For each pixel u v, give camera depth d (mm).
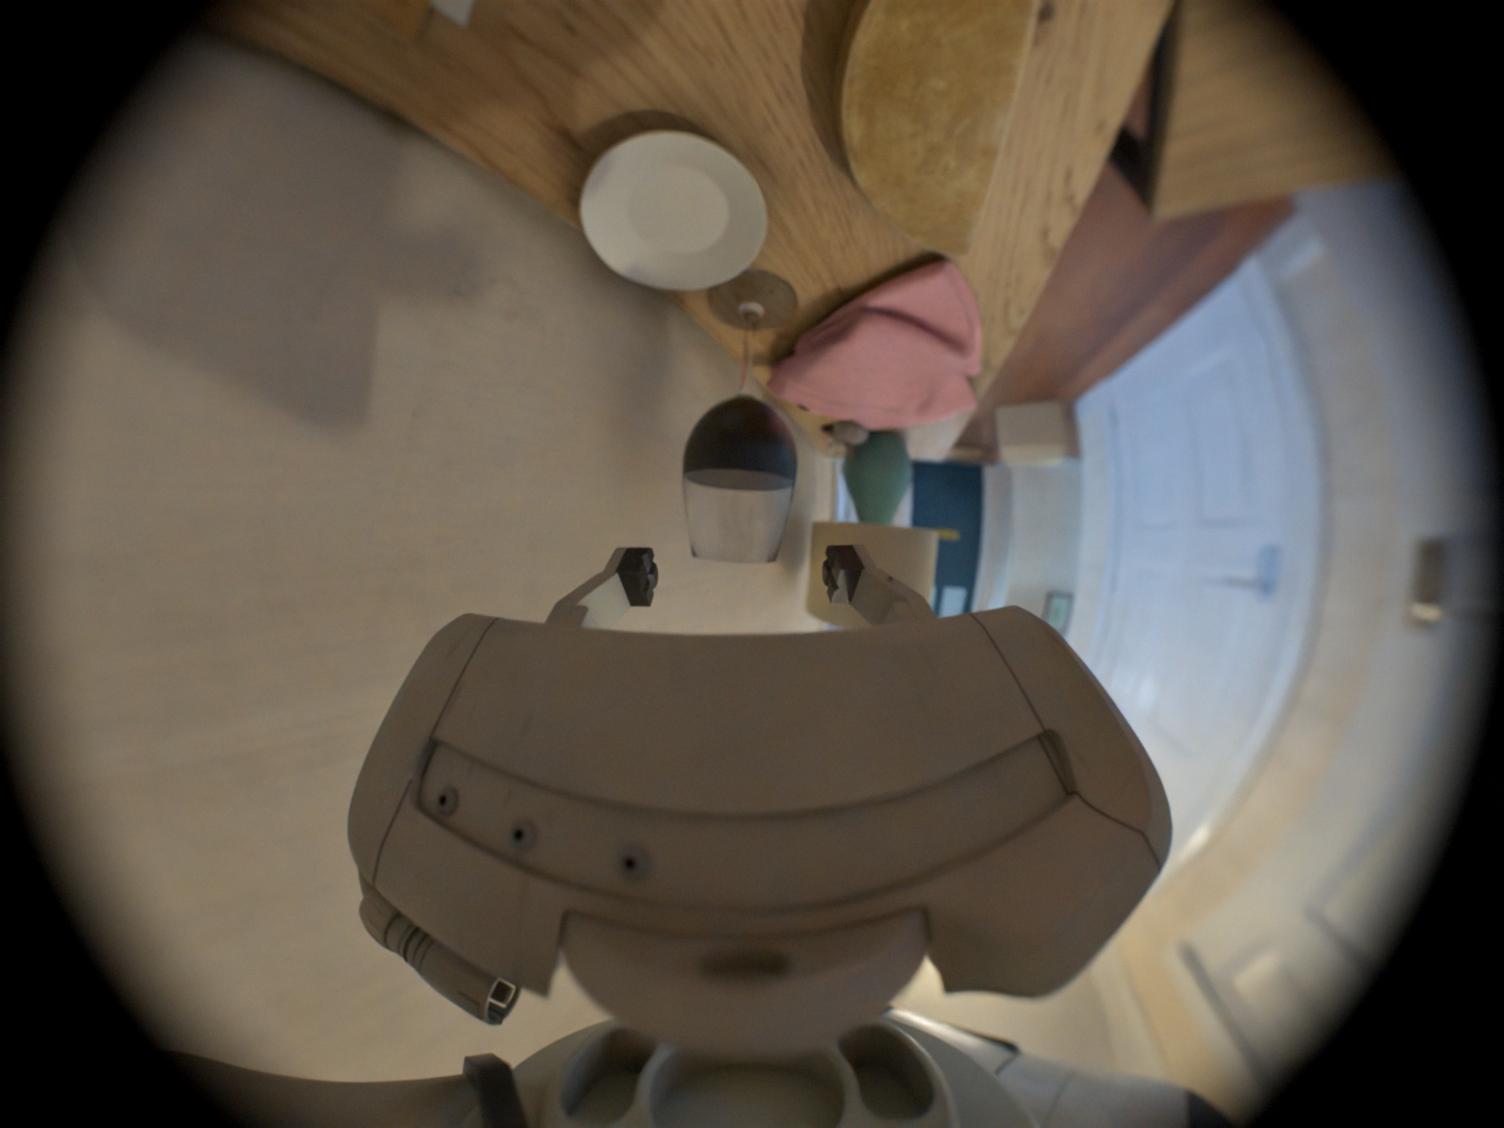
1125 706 395
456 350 74
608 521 185
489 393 97
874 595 87
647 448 207
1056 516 1554
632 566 92
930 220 60
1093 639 680
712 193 75
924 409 252
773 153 53
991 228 58
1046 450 1009
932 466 2608
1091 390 640
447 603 92
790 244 114
